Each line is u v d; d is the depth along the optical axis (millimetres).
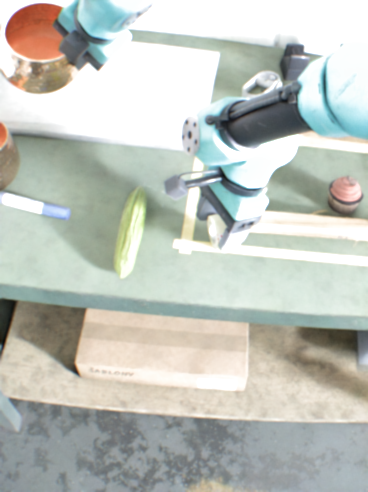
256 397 1365
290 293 809
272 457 1427
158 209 844
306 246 880
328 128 469
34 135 869
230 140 582
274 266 835
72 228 770
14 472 1166
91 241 766
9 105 882
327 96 436
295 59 1145
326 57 456
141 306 741
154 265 773
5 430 1226
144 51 1101
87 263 739
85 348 1219
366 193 1005
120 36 631
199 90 1055
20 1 1071
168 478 1302
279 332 1516
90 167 861
